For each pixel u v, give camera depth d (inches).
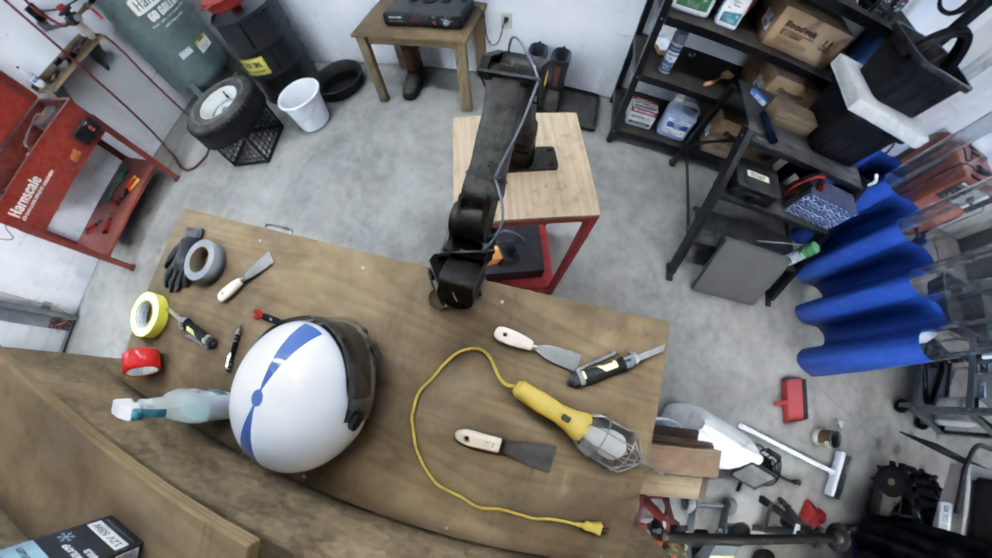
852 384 58.21
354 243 67.84
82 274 62.00
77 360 23.39
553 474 24.00
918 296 34.50
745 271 58.32
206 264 27.05
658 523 39.70
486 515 22.92
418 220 69.49
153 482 8.09
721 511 50.24
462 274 19.15
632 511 22.90
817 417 56.28
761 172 48.12
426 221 69.43
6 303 42.08
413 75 77.56
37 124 41.57
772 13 38.64
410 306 28.06
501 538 22.32
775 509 47.33
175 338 26.48
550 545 22.12
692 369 60.39
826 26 34.65
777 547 47.95
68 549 5.21
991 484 26.42
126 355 22.03
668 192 72.57
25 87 38.19
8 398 8.21
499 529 22.56
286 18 65.81
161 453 17.66
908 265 40.65
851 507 49.22
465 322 27.72
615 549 21.89
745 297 62.93
